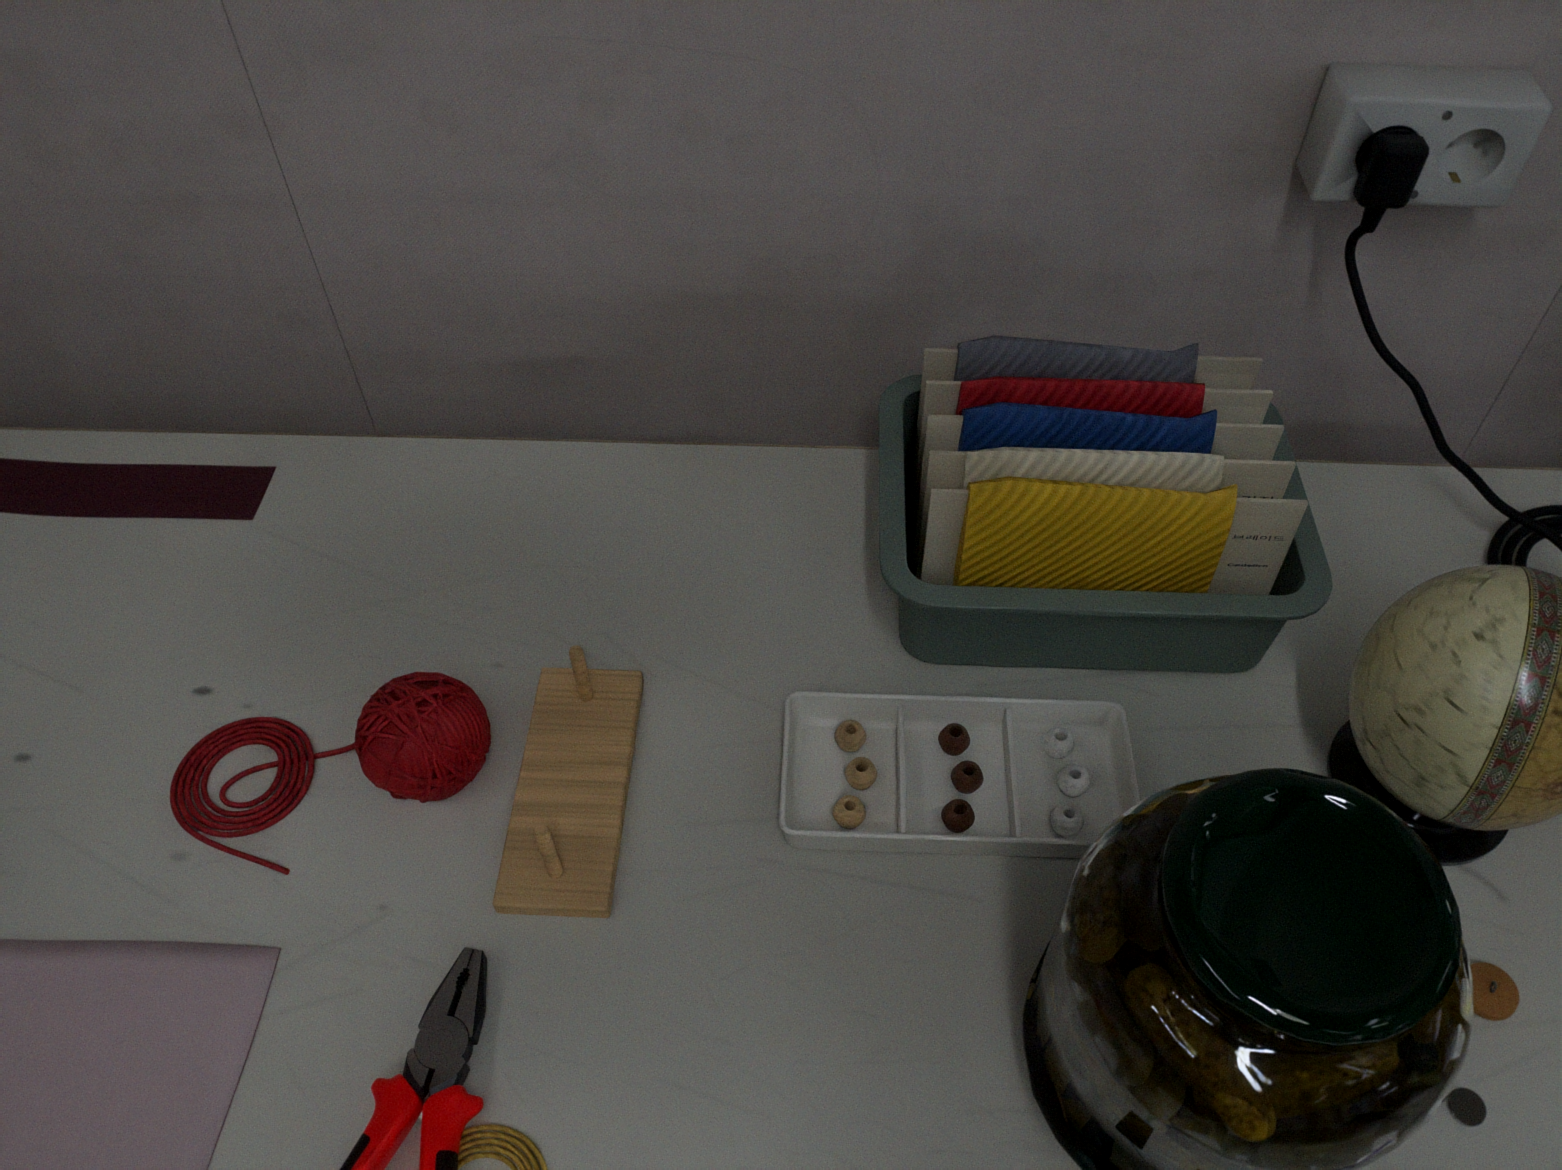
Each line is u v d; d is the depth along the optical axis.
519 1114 0.554
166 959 0.600
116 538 0.785
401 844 0.643
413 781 0.631
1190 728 0.687
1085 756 0.671
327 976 0.596
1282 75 0.737
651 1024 0.581
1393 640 0.578
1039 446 0.674
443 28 0.738
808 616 0.740
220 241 0.867
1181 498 0.628
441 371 0.957
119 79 0.771
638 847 0.641
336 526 0.790
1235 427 0.667
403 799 0.660
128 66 0.763
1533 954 0.599
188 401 0.993
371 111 0.783
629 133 0.789
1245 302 0.871
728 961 0.601
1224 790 0.442
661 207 0.832
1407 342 0.891
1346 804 0.438
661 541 0.780
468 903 0.621
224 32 0.744
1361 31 0.712
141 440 0.844
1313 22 0.710
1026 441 0.672
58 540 0.784
